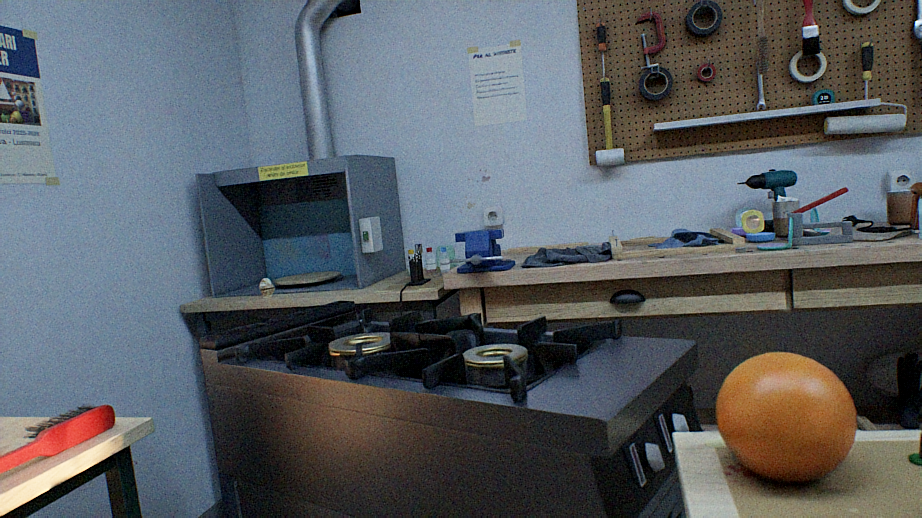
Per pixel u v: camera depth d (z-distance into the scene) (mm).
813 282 1751
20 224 1662
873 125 2059
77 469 1022
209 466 2340
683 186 2337
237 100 2682
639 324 2439
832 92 2098
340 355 1250
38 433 1067
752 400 694
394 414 997
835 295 1741
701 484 733
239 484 1298
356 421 1053
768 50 2190
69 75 1847
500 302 1981
